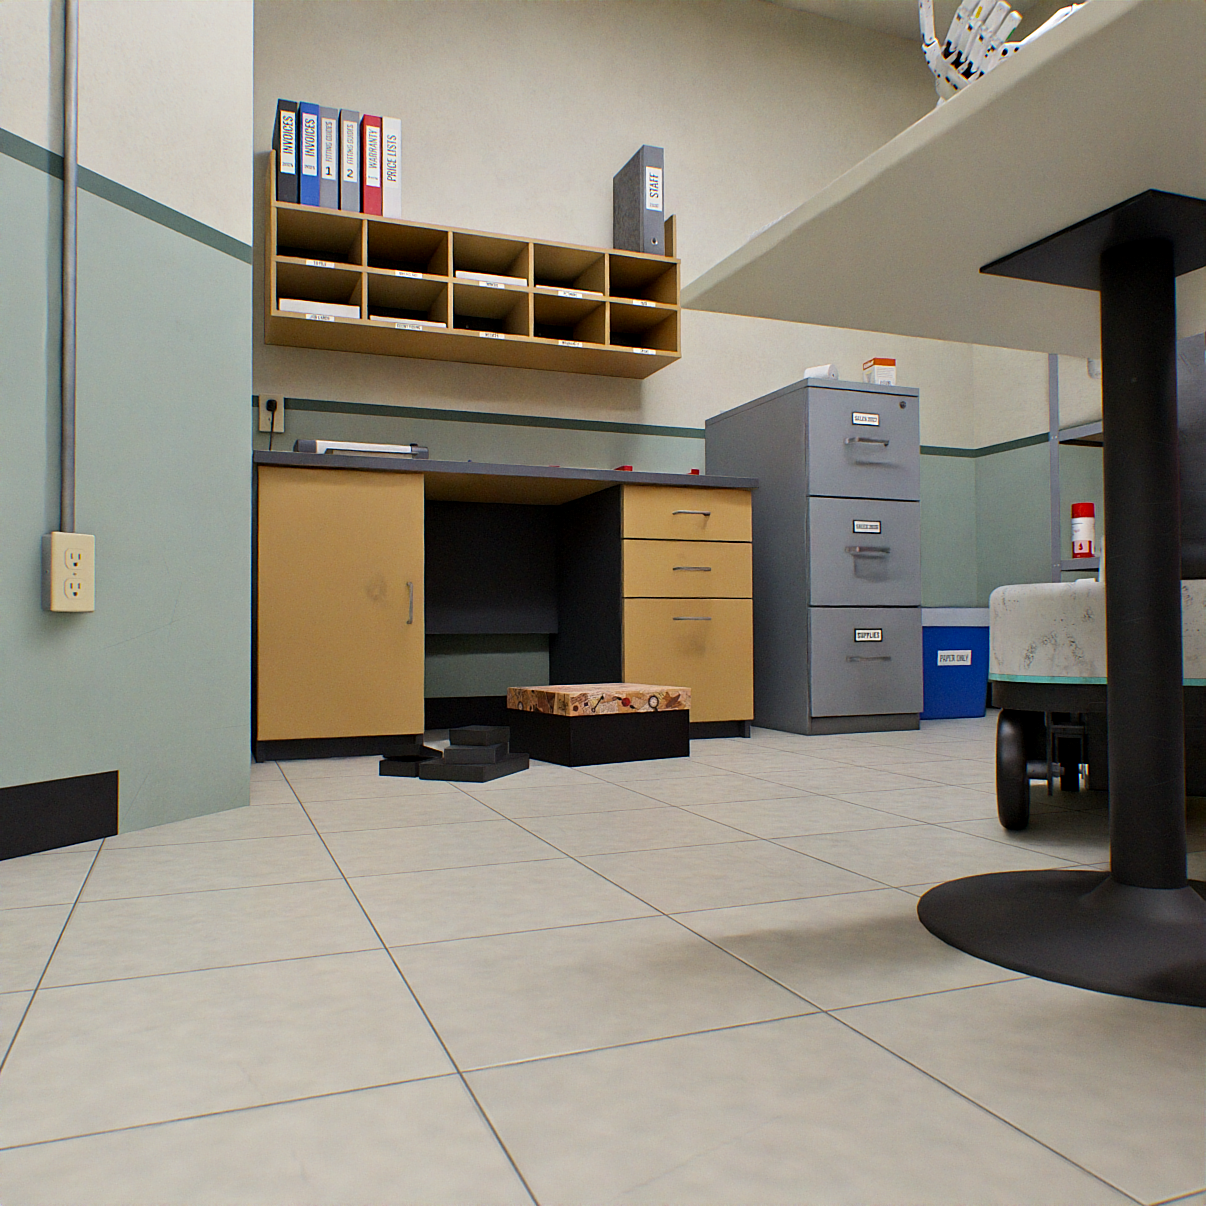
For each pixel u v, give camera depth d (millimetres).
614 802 1842
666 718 2456
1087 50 708
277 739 2418
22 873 1325
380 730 2506
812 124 3782
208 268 1760
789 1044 769
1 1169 596
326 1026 808
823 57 3807
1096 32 687
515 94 3358
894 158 881
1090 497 3496
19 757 1426
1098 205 969
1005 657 1542
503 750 2226
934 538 3938
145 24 1645
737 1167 594
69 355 1486
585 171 3443
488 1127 643
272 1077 717
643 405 3499
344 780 2128
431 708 3201
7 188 1422
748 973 927
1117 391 1054
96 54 1559
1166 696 1027
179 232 1703
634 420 3486
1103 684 1445
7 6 1427
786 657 3067
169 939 1038
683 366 3560
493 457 3299
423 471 2547
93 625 1539
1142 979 877
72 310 1490
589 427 3424
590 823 1645
